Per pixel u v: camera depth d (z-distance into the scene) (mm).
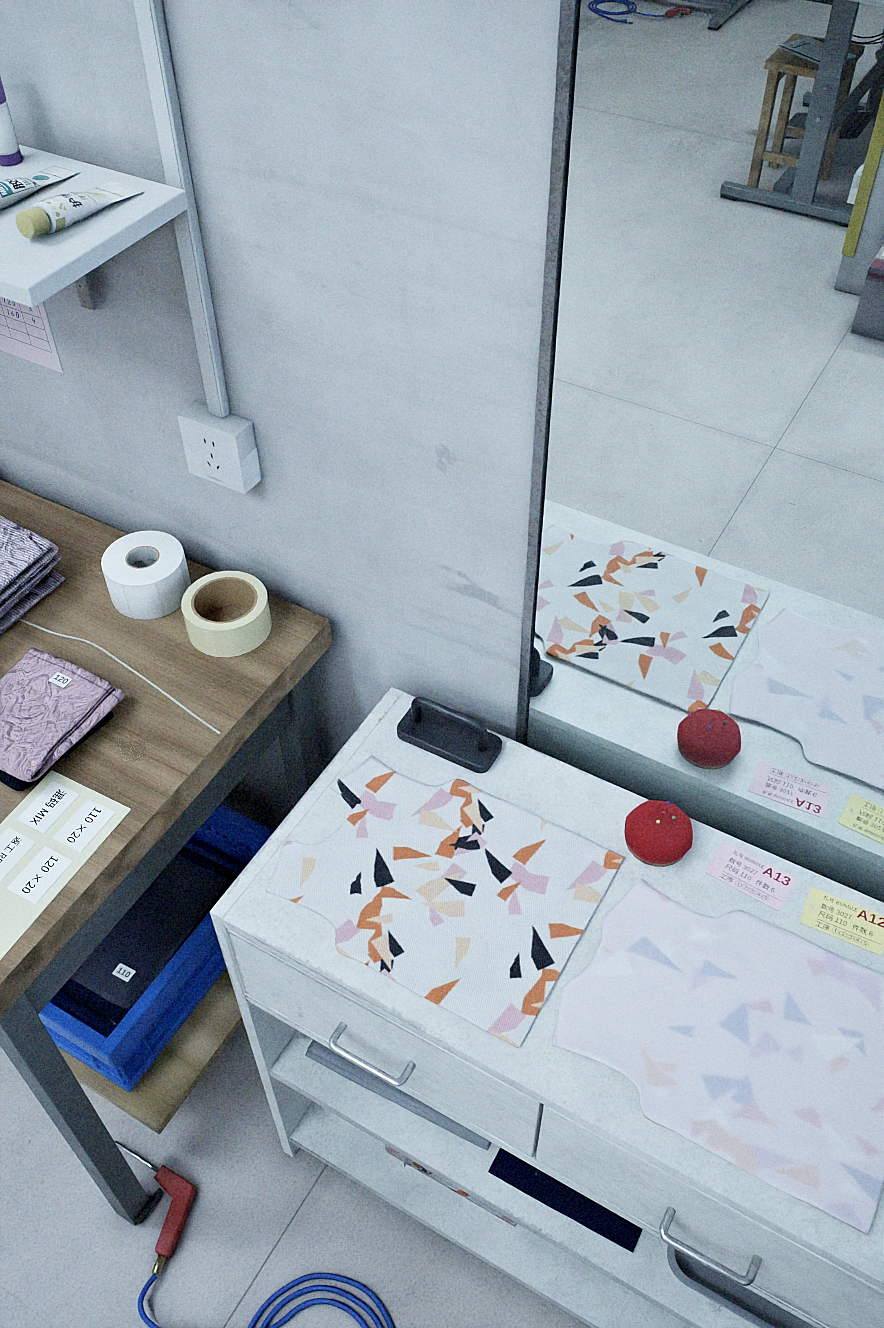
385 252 1070
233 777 1484
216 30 1005
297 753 1628
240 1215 1729
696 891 1266
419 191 1007
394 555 1356
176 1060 1733
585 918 1240
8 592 1430
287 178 1072
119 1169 1596
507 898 1259
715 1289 1351
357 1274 1672
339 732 1690
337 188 1050
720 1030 1151
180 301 1259
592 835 1318
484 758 1375
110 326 1349
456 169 973
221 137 1080
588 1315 1563
